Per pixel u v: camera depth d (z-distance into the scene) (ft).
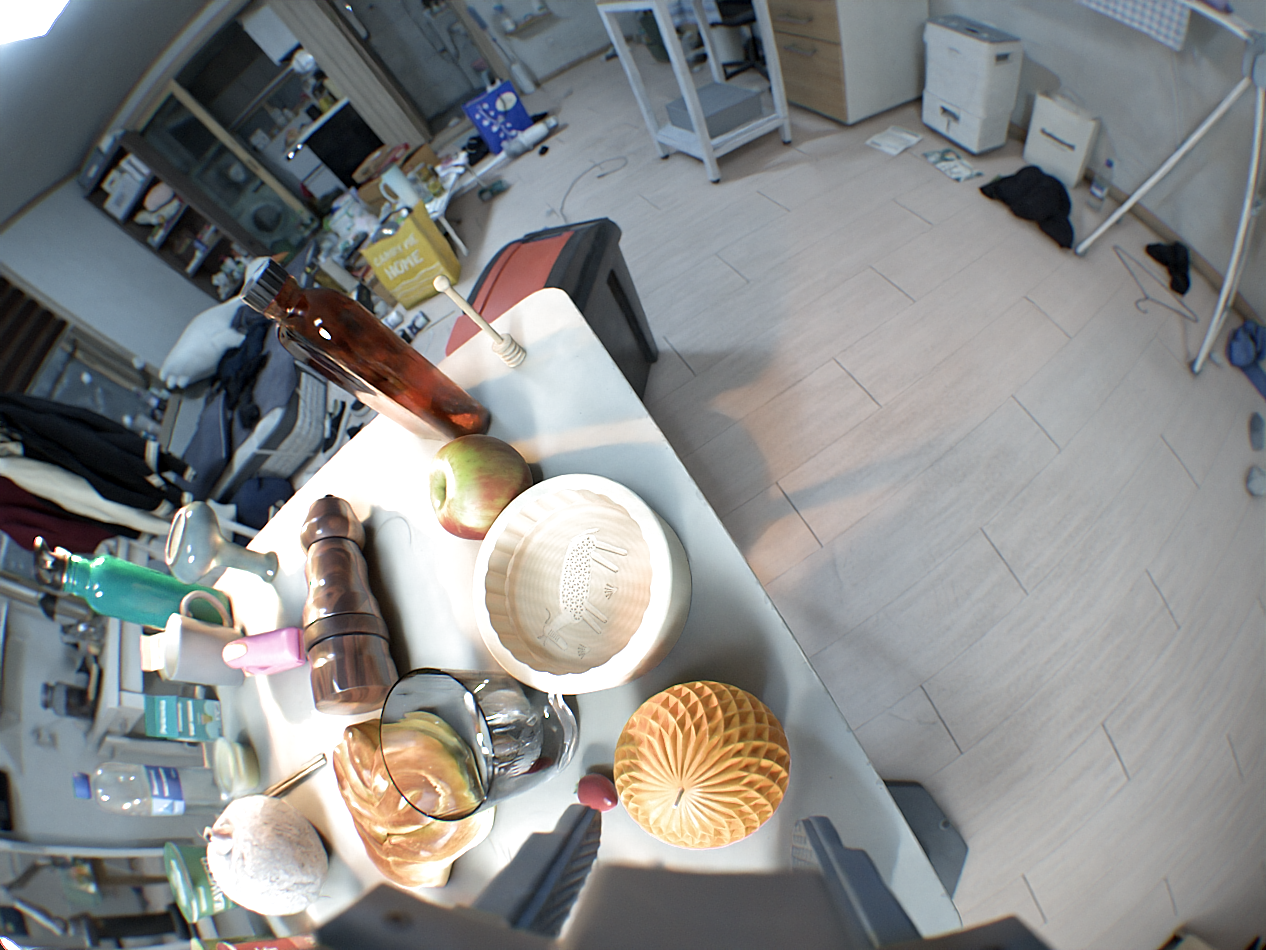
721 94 4.406
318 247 8.091
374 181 7.594
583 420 1.084
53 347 3.250
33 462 1.651
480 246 6.121
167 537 4.958
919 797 1.938
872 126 4.491
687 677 0.775
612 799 0.654
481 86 11.837
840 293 3.678
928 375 3.111
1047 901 1.240
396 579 1.106
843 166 4.328
